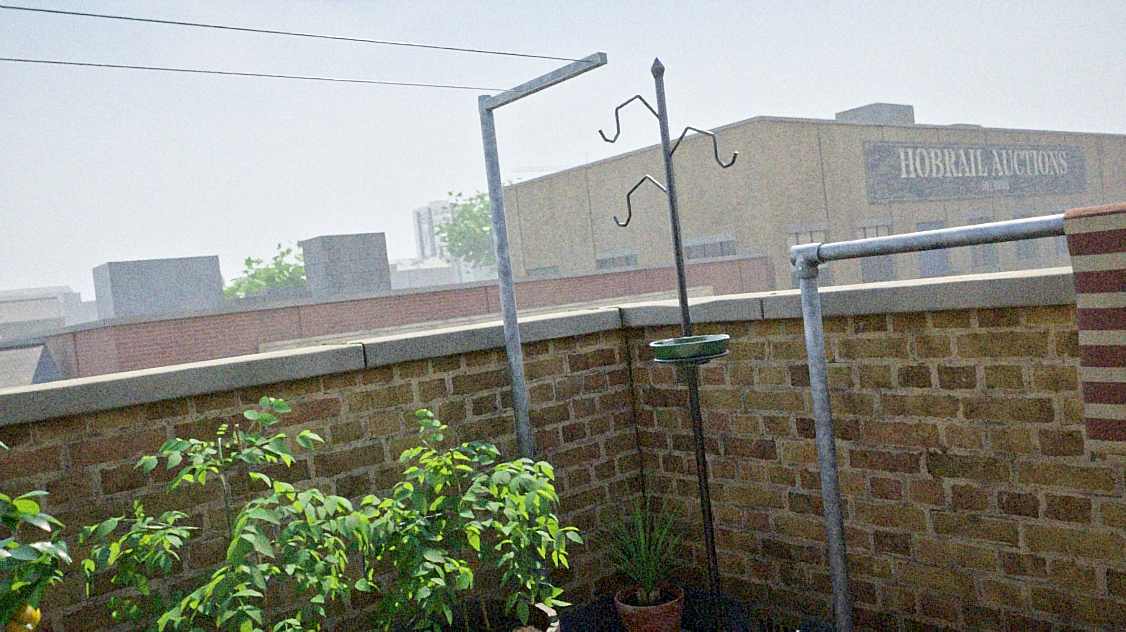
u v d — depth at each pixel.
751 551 2.737
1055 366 1.986
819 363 2.169
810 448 2.524
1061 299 1.928
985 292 2.054
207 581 2.033
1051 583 2.044
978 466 2.148
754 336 2.645
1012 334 2.051
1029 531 2.071
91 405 1.998
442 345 2.573
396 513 2.132
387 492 2.486
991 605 2.161
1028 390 2.041
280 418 2.302
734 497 2.766
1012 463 2.087
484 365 2.706
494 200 2.570
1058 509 2.015
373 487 2.459
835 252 2.094
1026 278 1.982
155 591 2.096
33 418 1.926
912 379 2.260
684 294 2.397
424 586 1.948
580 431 2.926
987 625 2.172
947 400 2.193
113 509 2.048
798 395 2.540
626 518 3.035
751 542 2.733
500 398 2.739
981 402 2.126
